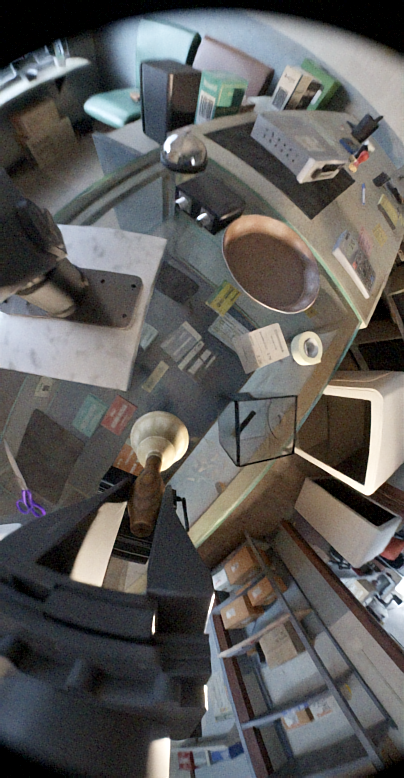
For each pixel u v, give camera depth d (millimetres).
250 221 186
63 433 332
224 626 896
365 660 341
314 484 1445
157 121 129
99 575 60
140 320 184
